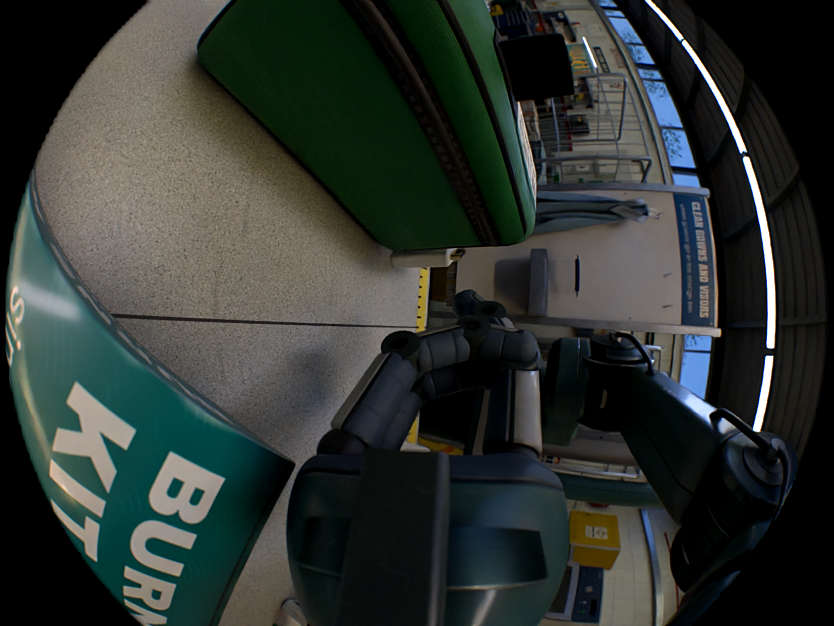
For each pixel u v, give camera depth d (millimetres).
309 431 166
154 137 73
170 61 63
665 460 142
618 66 2756
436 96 86
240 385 126
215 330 114
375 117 101
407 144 111
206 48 64
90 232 58
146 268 83
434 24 61
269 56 73
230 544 54
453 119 95
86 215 54
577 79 3042
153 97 65
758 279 1555
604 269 1188
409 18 59
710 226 881
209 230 107
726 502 61
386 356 97
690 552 70
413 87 82
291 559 52
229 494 57
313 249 163
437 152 111
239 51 69
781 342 1088
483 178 120
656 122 2587
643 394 199
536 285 1192
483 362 116
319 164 136
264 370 138
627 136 2861
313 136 116
